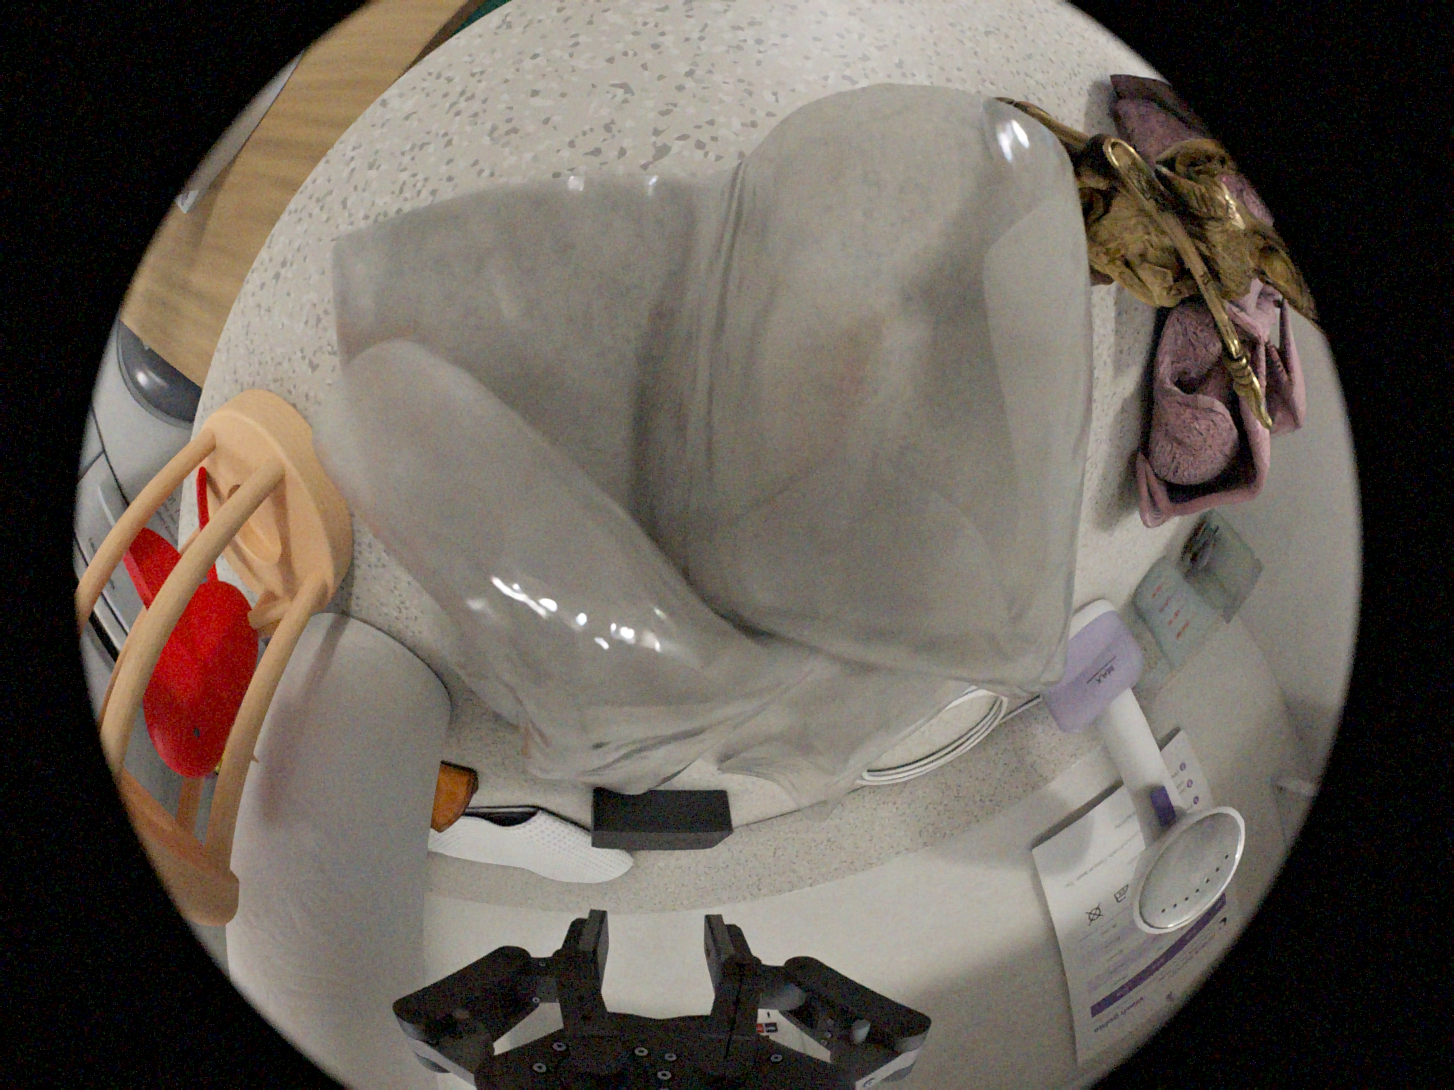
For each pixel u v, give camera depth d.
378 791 0.110
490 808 0.309
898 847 0.307
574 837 0.325
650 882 0.383
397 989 0.053
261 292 0.053
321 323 0.072
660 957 0.317
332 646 0.129
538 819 0.297
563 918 0.388
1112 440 0.140
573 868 0.338
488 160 0.061
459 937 0.389
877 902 0.286
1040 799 0.270
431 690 0.168
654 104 0.059
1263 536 0.136
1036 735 0.304
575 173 0.070
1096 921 0.139
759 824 0.389
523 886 0.427
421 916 0.099
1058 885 0.193
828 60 0.050
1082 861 0.194
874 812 0.344
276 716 0.092
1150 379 0.117
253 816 0.055
